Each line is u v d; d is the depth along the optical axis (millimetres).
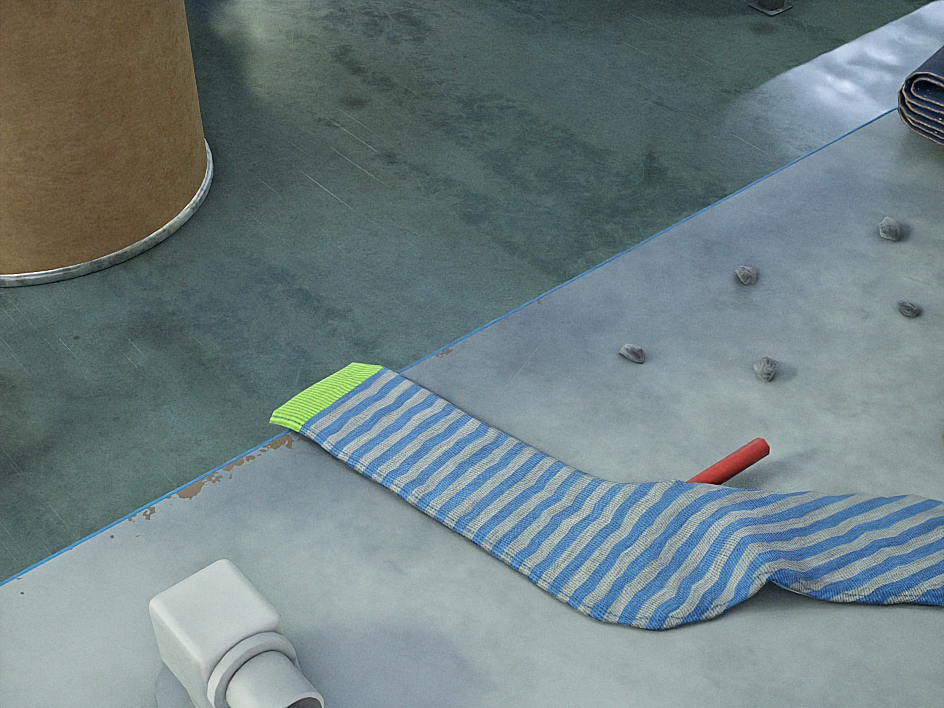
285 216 2287
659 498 712
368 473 749
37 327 2072
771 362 808
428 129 2491
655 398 799
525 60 2682
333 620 679
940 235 919
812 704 638
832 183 968
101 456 1861
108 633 674
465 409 794
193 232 2255
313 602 688
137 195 2162
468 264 2180
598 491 725
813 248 909
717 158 2408
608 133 2474
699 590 680
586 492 727
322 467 760
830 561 693
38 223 2093
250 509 736
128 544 718
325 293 2128
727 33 2760
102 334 2058
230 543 718
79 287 2146
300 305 2106
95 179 2093
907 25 2783
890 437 773
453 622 677
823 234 921
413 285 2141
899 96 977
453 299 2113
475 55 2699
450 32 2774
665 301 868
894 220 918
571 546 700
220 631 599
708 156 2413
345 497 742
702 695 643
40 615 682
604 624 675
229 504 739
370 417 778
